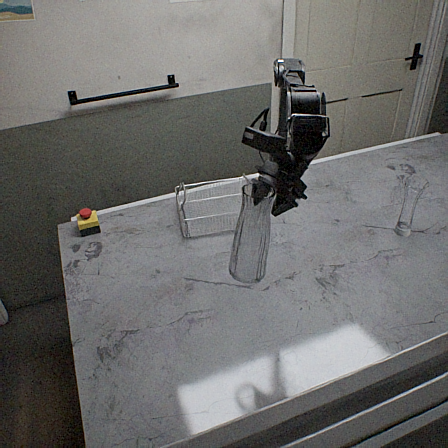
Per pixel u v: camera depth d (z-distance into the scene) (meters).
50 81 1.685
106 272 1.311
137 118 1.907
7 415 1.773
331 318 1.137
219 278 1.274
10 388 1.878
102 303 1.209
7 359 2.003
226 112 2.048
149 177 2.104
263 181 0.840
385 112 2.497
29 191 1.919
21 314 2.230
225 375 1.011
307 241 1.396
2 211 1.926
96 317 1.168
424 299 1.177
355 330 1.102
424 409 0.178
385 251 1.343
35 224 2.025
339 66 2.205
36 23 1.547
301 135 0.772
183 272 1.300
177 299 1.212
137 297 1.223
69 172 1.938
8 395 1.850
